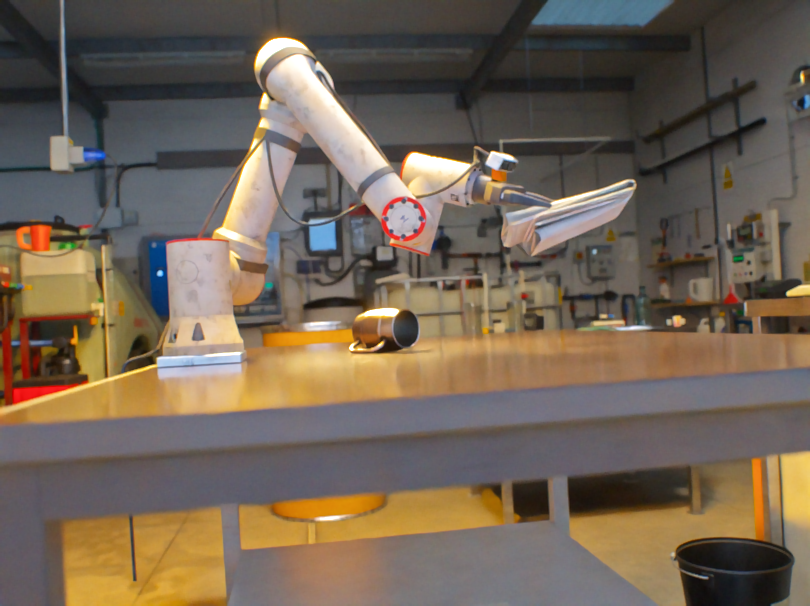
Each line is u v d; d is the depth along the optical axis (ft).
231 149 23.052
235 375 3.308
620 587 5.781
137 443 1.904
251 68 21.753
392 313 4.740
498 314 15.772
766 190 17.856
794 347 3.058
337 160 4.416
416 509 11.544
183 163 22.854
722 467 13.140
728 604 5.835
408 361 3.646
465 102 23.418
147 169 22.959
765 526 6.808
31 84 21.844
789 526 6.676
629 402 2.095
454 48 19.934
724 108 19.434
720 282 20.107
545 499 11.695
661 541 9.256
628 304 24.890
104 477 1.922
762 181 17.993
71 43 18.724
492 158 4.403
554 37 20.379
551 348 4.102
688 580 6.104
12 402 10.532
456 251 24.008
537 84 24.208
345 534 10.393
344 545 7.307
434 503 11.853
